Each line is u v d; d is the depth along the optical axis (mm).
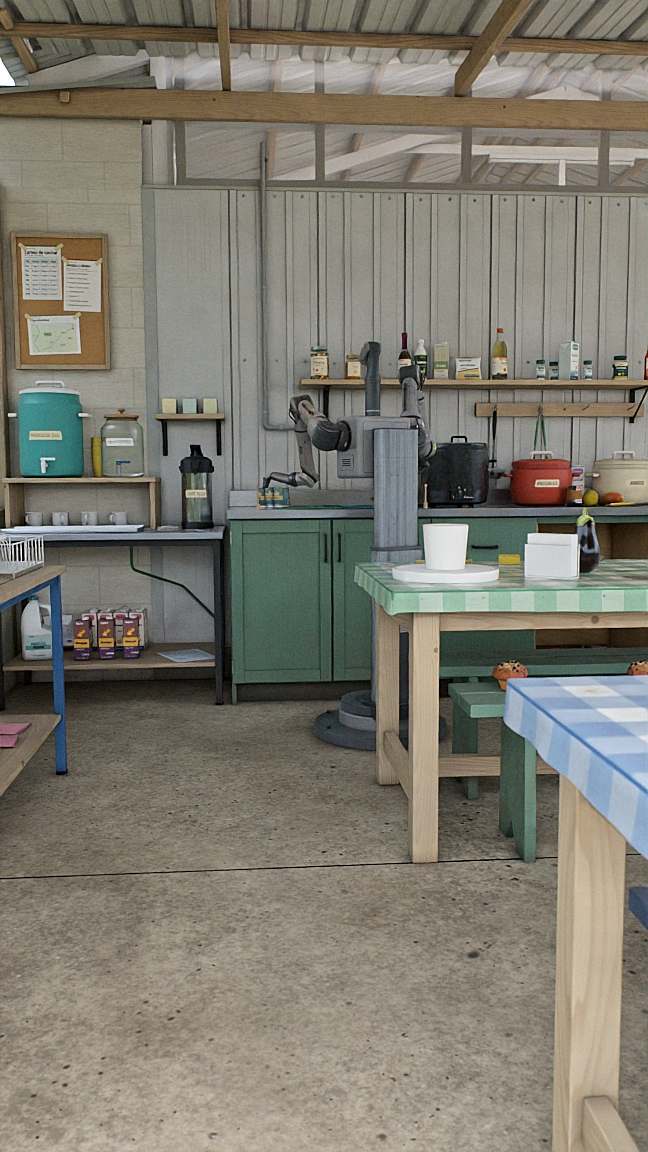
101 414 4641
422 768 2453
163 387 4651
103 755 3471
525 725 1210
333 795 3015
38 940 2075
